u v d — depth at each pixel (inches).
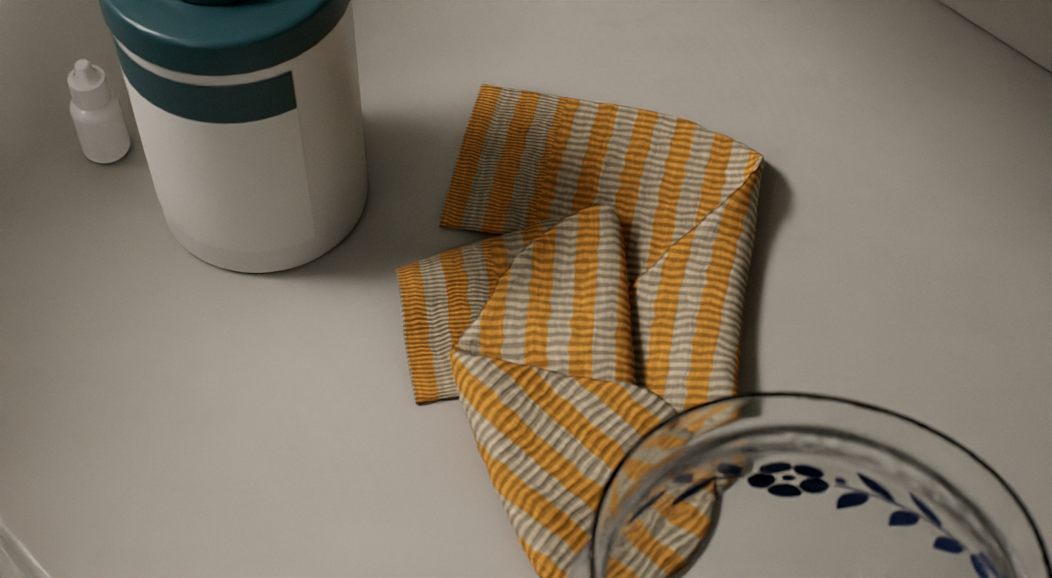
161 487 28.14
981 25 34.81
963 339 30.20
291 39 26.06
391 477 28.32
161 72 26.51
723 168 32.36
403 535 27.66
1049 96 33.84
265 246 30.05
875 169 32.61
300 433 28.81
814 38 34.75
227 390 29.32
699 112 33.45
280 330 30.11
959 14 35.23
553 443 28.10
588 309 29.63
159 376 29.48
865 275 31.04
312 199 29.54
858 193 32.23
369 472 28.37
